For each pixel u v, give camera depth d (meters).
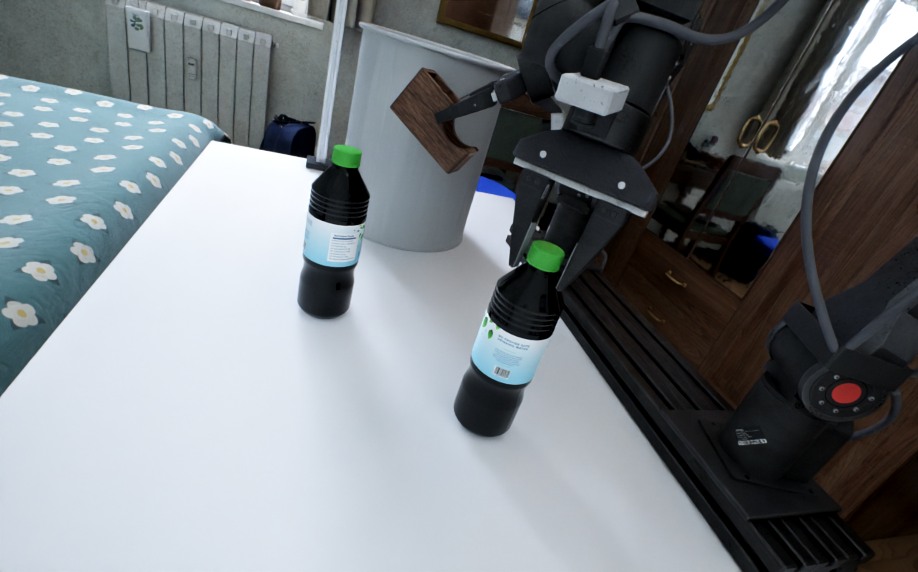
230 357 0.453
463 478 0.405
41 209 0.838
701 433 0.481
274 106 2.608
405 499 0.372
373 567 0.319
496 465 0.428
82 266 0.777
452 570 0.332
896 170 1.335
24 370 0.377
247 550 0.306
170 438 0.360
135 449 0.345
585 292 0.730
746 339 1.716
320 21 2.592
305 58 2.521
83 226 0.828
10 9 2.126
